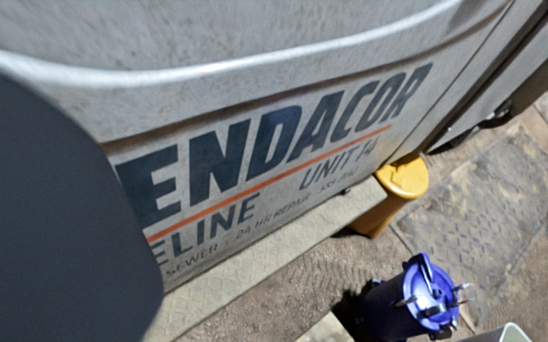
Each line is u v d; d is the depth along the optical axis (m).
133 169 0.303
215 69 0.263
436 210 1.974
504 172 2.498
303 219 1.063
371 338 1.498
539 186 2.668
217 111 0.315
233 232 0.653
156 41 0.224
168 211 0.416
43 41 0.203
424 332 1.226
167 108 0.262
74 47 0.208
